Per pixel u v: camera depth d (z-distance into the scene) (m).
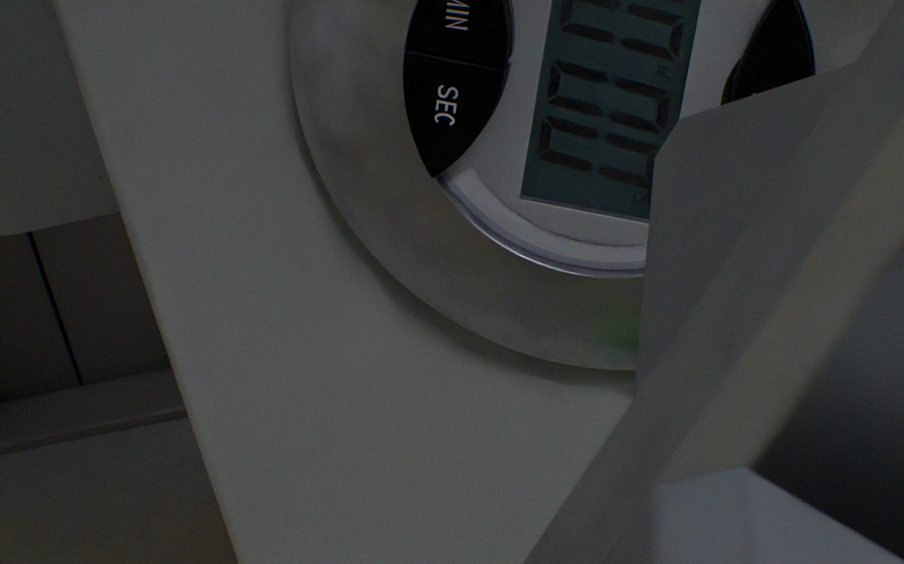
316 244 0.312
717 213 0.098
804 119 0.089
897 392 0.053
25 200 0.624
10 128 0.619
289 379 0.320
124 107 0.310
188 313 0.319
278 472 0.325
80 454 1.051
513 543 0.323
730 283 0.061
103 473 1.013
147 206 0.314
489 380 0.314
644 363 0.093
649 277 0.107
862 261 0.053
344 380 0.318
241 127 0.308
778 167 0.089
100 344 1.140
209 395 0.323
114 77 0.309
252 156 0.309
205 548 0.881
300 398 0.321
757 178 0.093
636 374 0.094
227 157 0.310
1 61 0.614
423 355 0.315
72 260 1.127
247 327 0.318
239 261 0.315
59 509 0.980
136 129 0.311
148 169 0.312
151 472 0.994
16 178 0.623
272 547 0.330
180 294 0.318
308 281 0.314
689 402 0.057
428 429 0.319
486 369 0.314
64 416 1.102
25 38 0.611
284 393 0.321
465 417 0.317
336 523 0.327
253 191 0.311
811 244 0.054
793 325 0.054
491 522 0.322
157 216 0.315
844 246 0.053
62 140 0.617
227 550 0.872
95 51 0.308
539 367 0.312
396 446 0.320
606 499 0.060
